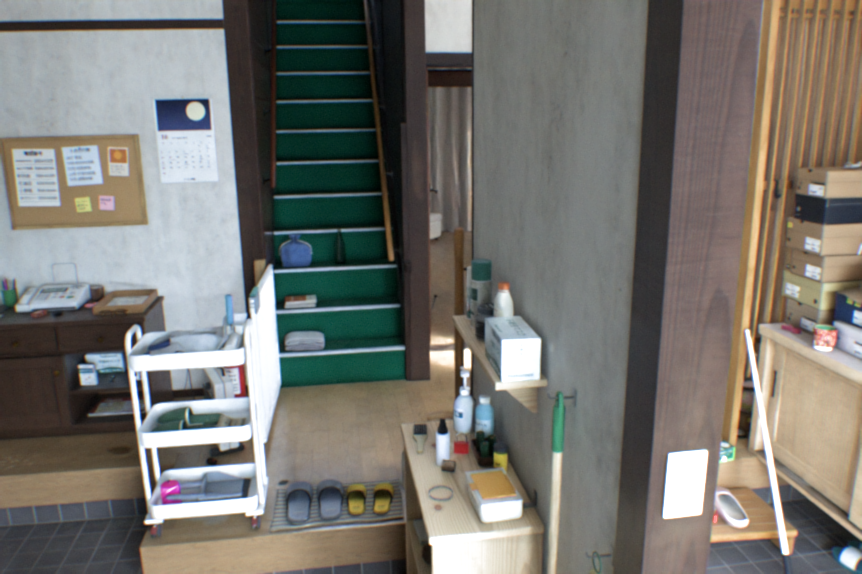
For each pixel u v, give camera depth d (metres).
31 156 3.439
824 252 2.738
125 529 3.063
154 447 2.665
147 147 3.525
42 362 3.249
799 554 2.816
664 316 1.038
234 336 2.566
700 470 1.109
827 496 2.694
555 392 1.575
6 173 3.434
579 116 1.340
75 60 3.372
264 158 3.995
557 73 1.452
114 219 3.577
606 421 1.281
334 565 2.641
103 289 3.552
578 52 1.326
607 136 1.212
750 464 3.100
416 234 3.858
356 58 5.277
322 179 4.697
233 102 3.535
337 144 4.845
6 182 3.444
